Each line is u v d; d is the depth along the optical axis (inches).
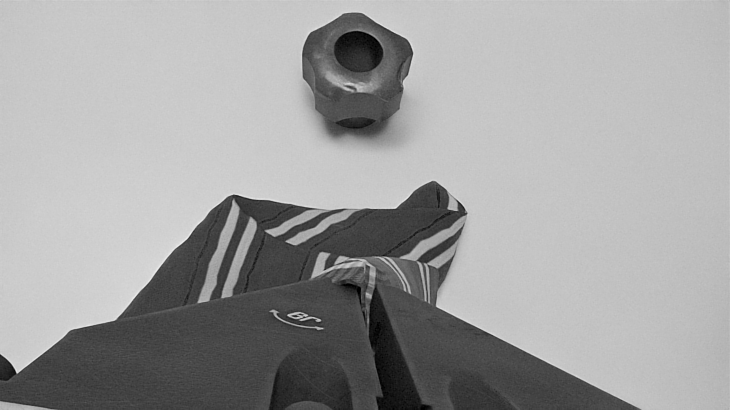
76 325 9.82
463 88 12.16
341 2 12.70
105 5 12.17
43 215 10.46
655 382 10.27
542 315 10.54
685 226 11.42
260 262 10.18
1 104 11.17
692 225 11.44
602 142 11.96
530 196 11.38
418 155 11.51
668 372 10.35
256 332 2.78
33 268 10.11
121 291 10.09
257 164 11.16
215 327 2.73
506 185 11.43
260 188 10.98
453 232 10.27
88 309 9.93
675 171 11.85
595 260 11.01
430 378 2.66
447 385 2.61
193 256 9.93
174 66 11.78
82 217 10.50
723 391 10.31
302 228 10.63
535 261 10.90
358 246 10.30
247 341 2.64
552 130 11.97
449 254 10.23
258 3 12.51
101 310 9.94
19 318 9.79
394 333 3.24
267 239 10.30
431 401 2.40
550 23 12.96
